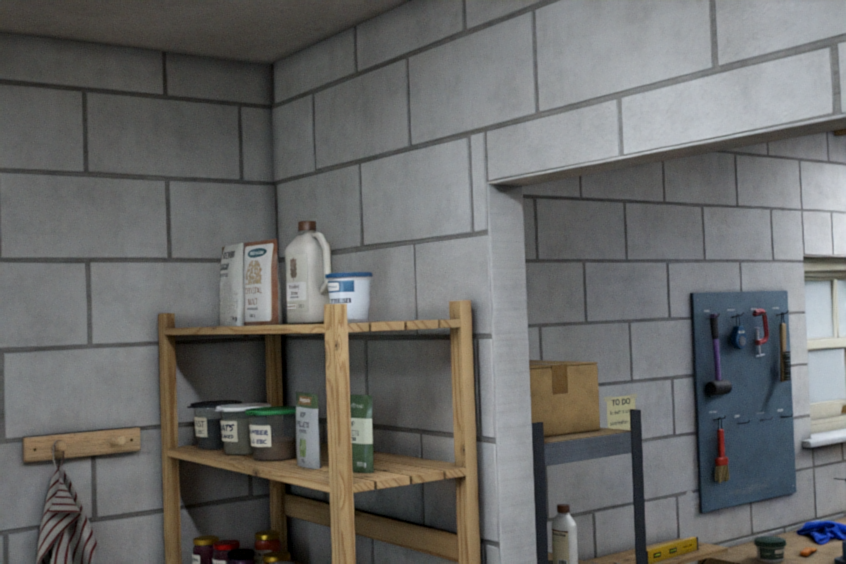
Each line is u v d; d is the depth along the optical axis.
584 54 2.041
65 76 2.728
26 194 2.655
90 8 2.468
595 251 3.838
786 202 4.541
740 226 4.344
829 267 4.856
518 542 2.288
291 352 2.992
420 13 2.477
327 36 2.797
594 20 2.019
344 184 2.756
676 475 4.039
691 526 4.075
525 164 2.182
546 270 3.692
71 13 2.501
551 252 3.709
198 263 2.922
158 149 2.869
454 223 2.378
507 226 2.314
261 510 2.998
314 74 2.877
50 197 2.690
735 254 4.316
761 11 1.712
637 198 3.985
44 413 2.654
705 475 4.113
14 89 2.649
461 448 2.276
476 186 2.313
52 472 2.658
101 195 2.769
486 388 2.291
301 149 2.937
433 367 2.447
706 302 4.167
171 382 2.795
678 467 4.047
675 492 4.031
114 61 2.808
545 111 2.137
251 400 2.996
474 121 2.317
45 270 2.674
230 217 2.986
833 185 4.759
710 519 4.143
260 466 2.394
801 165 4.620
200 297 2.921
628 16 1.948
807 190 4.637
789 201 4.554
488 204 2.288
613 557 3.755
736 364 4.259
